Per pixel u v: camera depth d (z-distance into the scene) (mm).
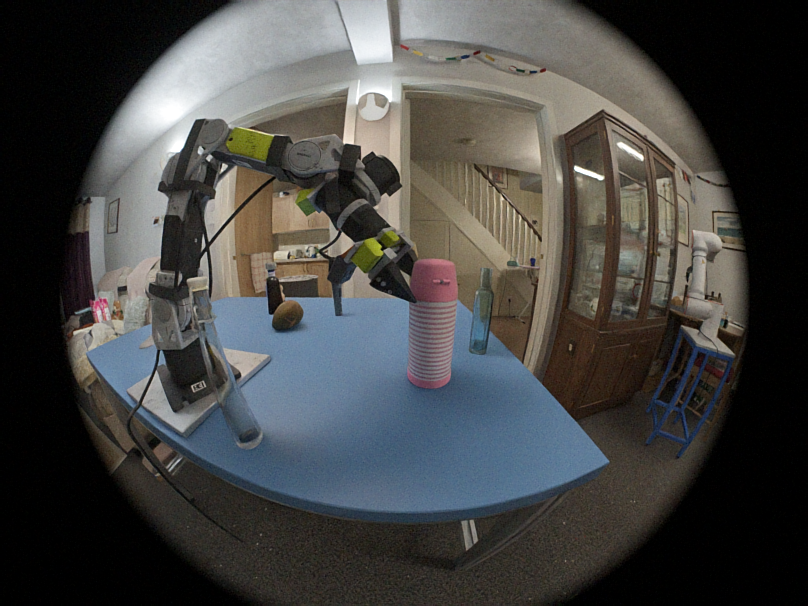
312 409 231
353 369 334
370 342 443
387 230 243
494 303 3038
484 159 2362
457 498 124
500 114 1335
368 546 406
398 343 440
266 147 186
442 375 282
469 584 243
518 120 1361
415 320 271
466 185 2627
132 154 642
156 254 1028
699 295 396
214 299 1107
